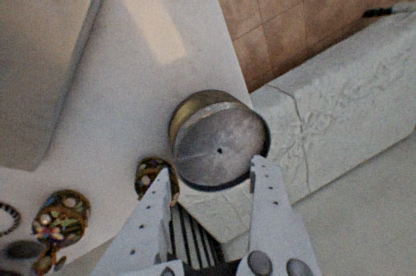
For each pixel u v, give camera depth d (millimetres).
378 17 1372
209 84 170
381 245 1052
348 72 898
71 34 109
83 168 173
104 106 151
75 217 167
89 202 195
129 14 127
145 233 66
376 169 1371
